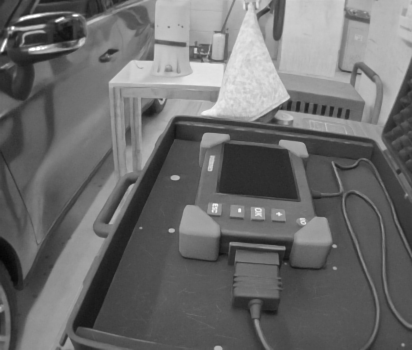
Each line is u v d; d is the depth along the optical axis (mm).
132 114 1495
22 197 1071
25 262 1115
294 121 838
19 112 1006
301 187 460
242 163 502
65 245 1624
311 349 293
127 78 1179
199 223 380
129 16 1945
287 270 383
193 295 348
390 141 591
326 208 487
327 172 574
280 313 331
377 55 1008
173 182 524
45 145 1199
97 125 1771
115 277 361
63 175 1472
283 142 561
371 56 1067
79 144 1587
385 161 545
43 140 1179
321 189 529
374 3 1009
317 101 965
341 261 396
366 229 448
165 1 1087
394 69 871
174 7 1086
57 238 1660
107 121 1914
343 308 335
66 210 1514
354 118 973
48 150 1229
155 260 388
